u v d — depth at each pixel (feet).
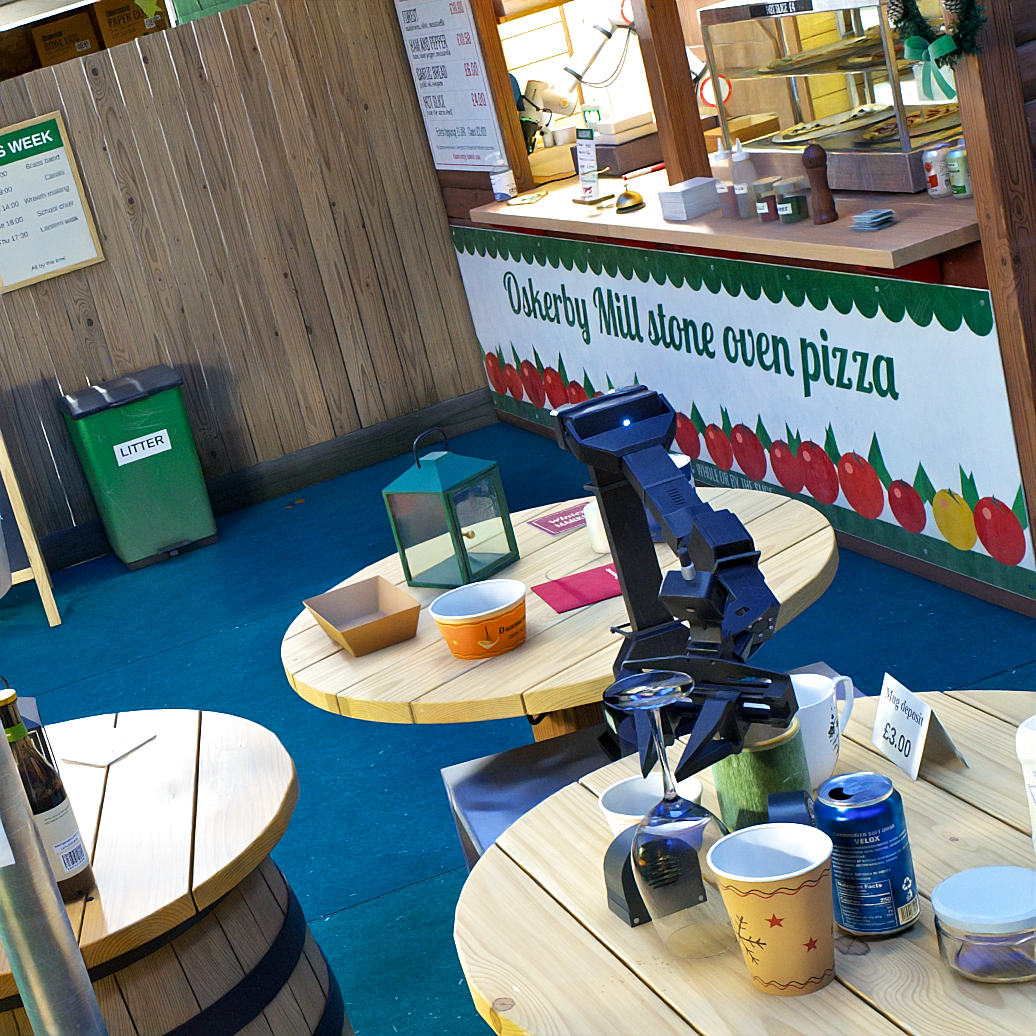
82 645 20.835
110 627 21.151
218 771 7.846
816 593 7.320
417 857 13.744
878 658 14.586
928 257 13.962
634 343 19.629
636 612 6.621
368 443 24.296
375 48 23.106
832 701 5.631
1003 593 14.689
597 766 7.208
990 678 13.722
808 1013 4.663
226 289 23.514
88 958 6.733
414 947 12.544
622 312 19.655
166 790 7.818
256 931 7.444
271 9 22.784
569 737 7.524
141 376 22.836
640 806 5.750
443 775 7.548
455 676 7.436
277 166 23.253
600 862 5.675
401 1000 11.971
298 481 24.262
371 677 7.686
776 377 16.956
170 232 23.227
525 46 24.416
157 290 23.375
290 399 23.989
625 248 19.062
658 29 17.065
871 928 4.857
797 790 5.431
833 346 15.829
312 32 22.932
